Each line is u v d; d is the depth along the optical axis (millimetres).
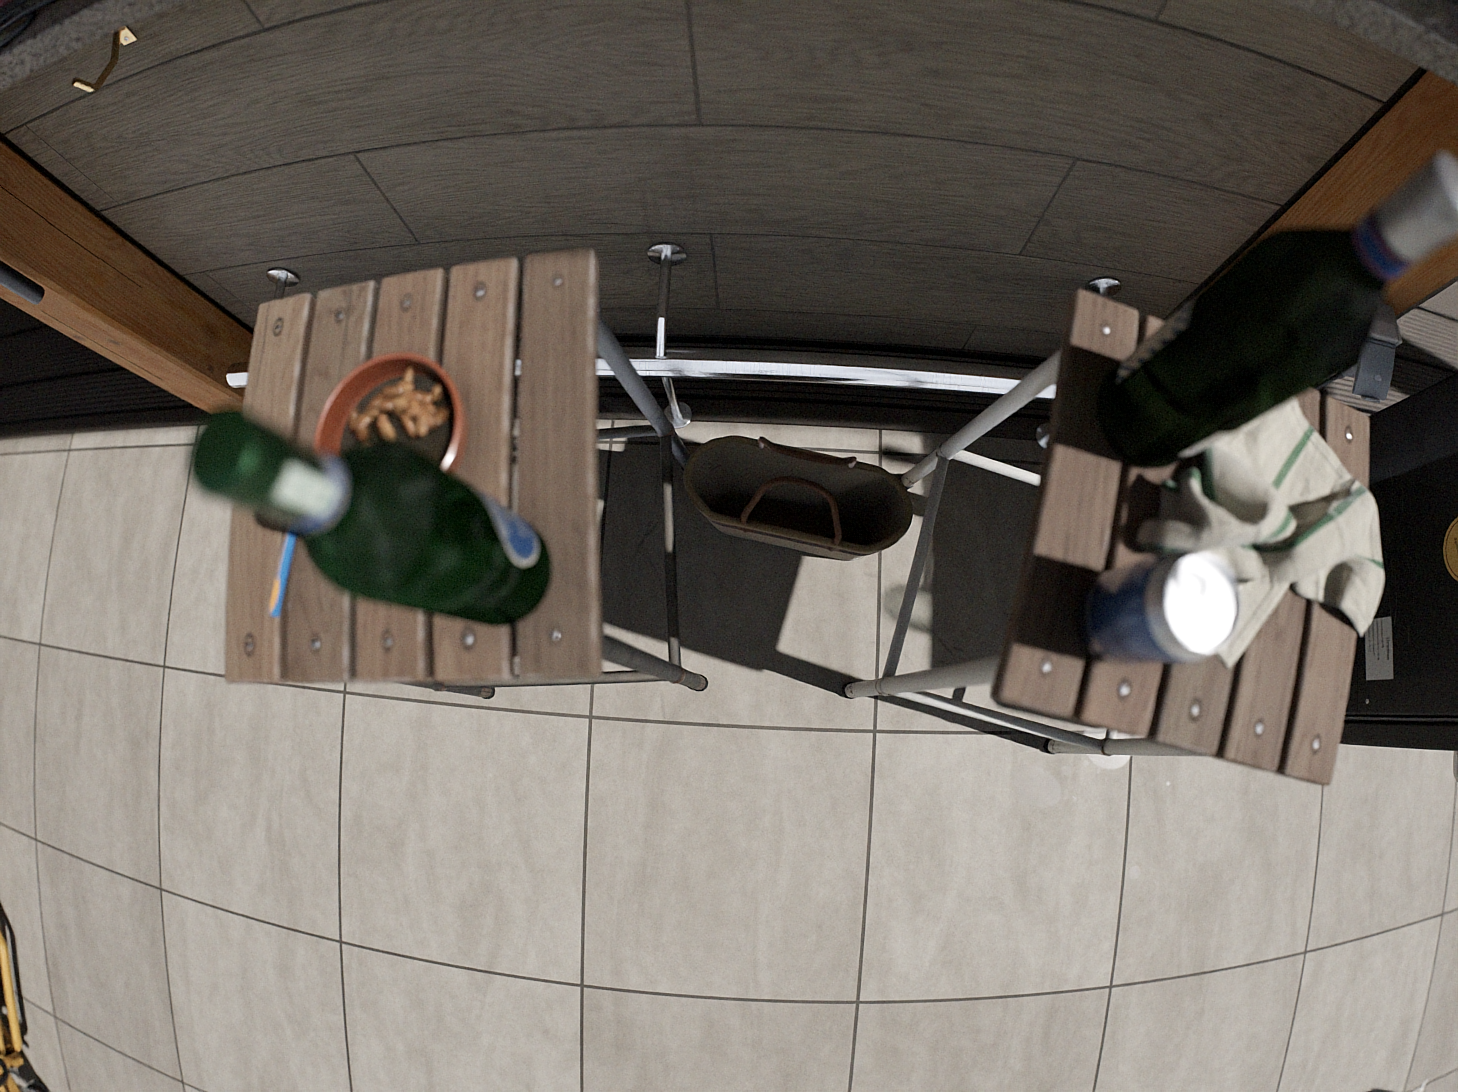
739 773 1090
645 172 779
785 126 695
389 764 1100
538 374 509
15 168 553
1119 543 481
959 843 1063
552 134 708
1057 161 696
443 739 1106
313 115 635
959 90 613
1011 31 526
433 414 477
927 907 1047
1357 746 1060
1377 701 748
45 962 1026
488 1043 1019
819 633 1122
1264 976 996
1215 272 860
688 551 1148
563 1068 1011
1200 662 464
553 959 1044
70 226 678
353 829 1083
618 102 661
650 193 820
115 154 619
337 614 484
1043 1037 1001
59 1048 988
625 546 1151
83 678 1132
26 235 603
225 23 478
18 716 1120
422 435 478
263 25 495
